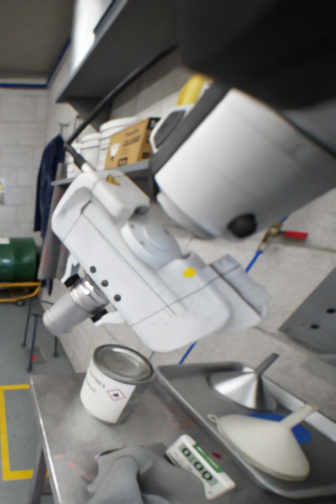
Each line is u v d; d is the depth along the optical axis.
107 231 0.198
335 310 0.408
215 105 0.109
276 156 0.097
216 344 0.627
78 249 0.229
